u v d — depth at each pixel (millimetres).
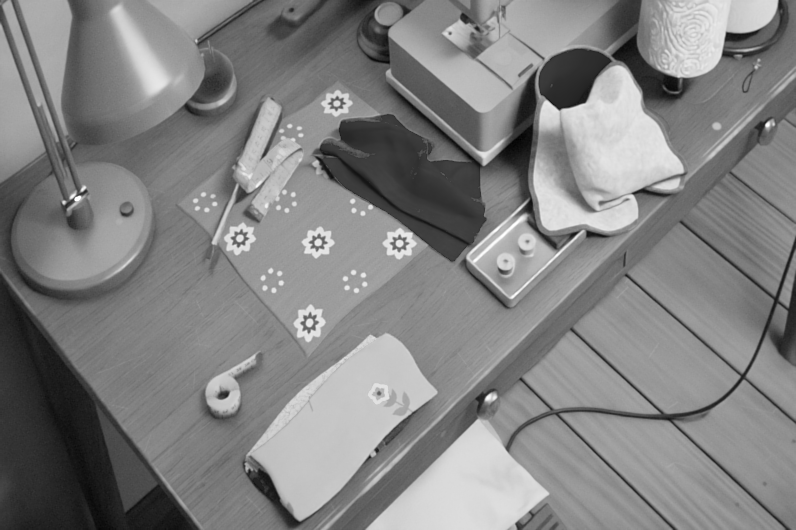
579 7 1645
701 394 2331
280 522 1348
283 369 1455
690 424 2298
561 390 2352
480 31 1610
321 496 1336
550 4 1651
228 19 1775
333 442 1370
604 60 1567
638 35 1615
